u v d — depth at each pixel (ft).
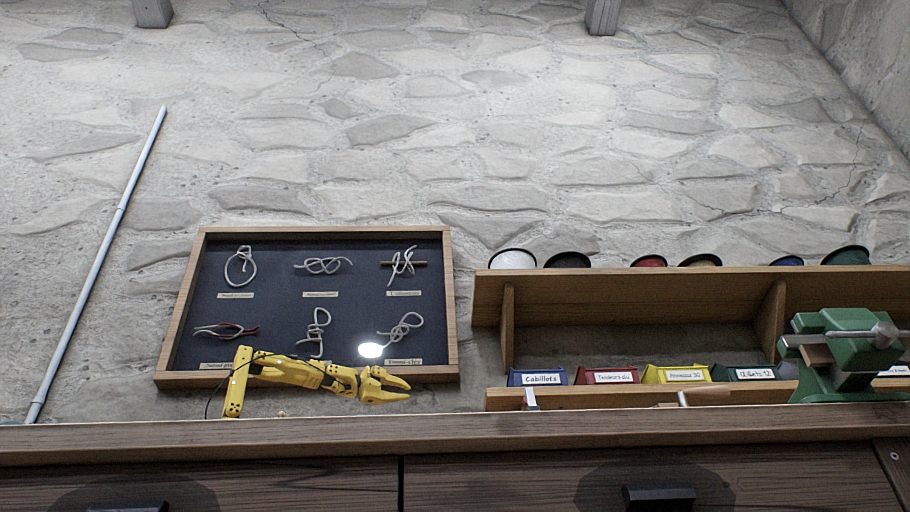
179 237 6.831
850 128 8.740
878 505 2.914
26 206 7.030
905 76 8.343
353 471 2.905
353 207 7.260
